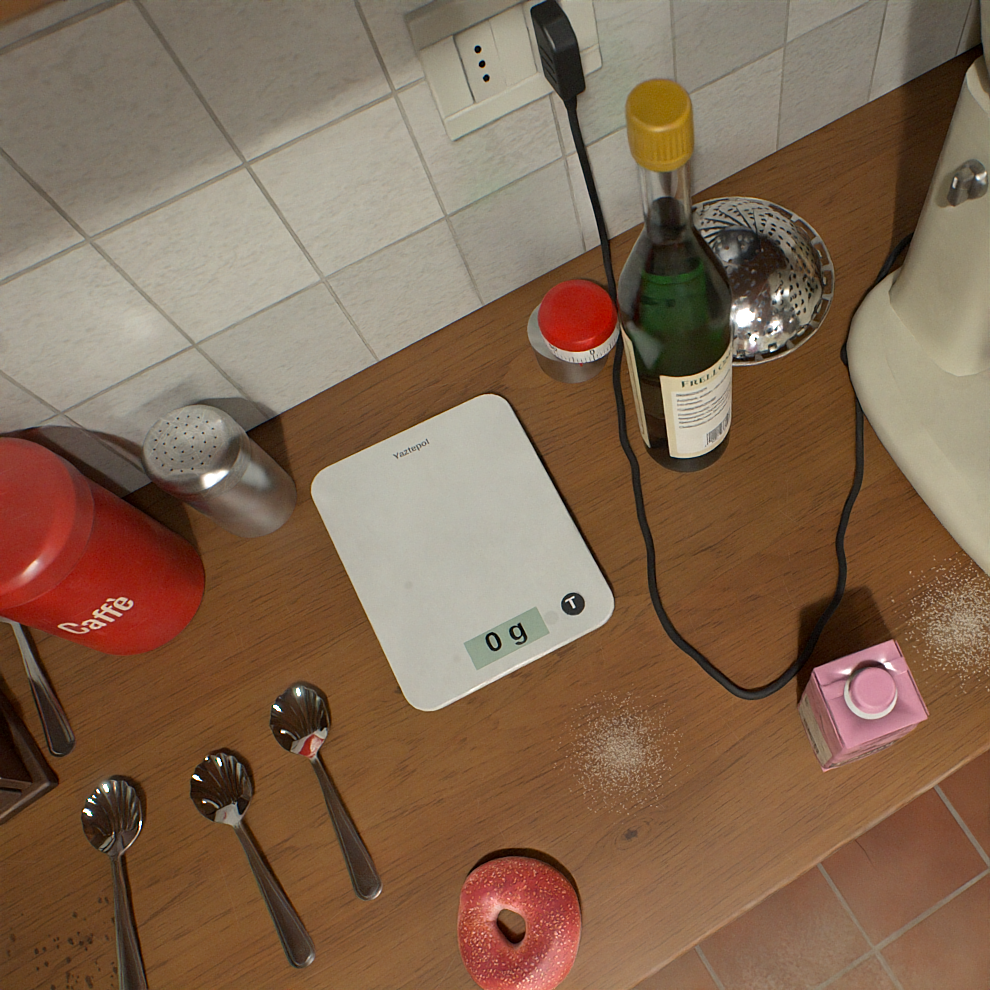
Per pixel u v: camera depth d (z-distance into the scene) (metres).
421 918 0.586
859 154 0.746
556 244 0.692
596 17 0.543
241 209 0.520
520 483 0.647
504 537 0.636
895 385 0.649
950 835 1.484
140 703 0.622
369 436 0.676
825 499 0.664
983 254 0.546
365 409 0.682
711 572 0.649
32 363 0.528
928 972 1.428
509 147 0.589
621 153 0.649
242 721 0.619
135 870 0.593
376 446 0.654
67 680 0.626
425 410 0.682
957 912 1.452
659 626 0.638
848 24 0.667
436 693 0.606
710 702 0.624
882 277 0.705
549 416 0.681
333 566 0.649
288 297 0.592
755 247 0.688
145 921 0.584
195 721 0.619
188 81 0.445
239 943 0.581
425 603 0.623
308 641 0.634
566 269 0.715
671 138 0.388
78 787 0.607
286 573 0.647
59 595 0.526
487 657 0.613
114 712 0.620
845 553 0.653
